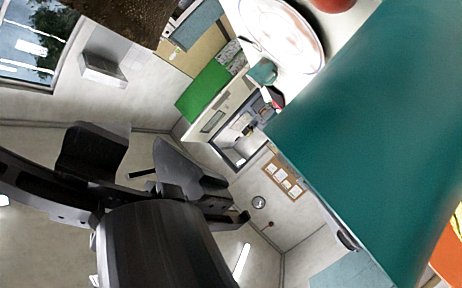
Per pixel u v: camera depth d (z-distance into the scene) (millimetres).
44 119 1229
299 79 449
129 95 2288
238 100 3205
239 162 6546
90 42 1203
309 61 298
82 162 52
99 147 54
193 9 1366
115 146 58
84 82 1484
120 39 1487
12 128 785
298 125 54
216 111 2879
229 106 3118
